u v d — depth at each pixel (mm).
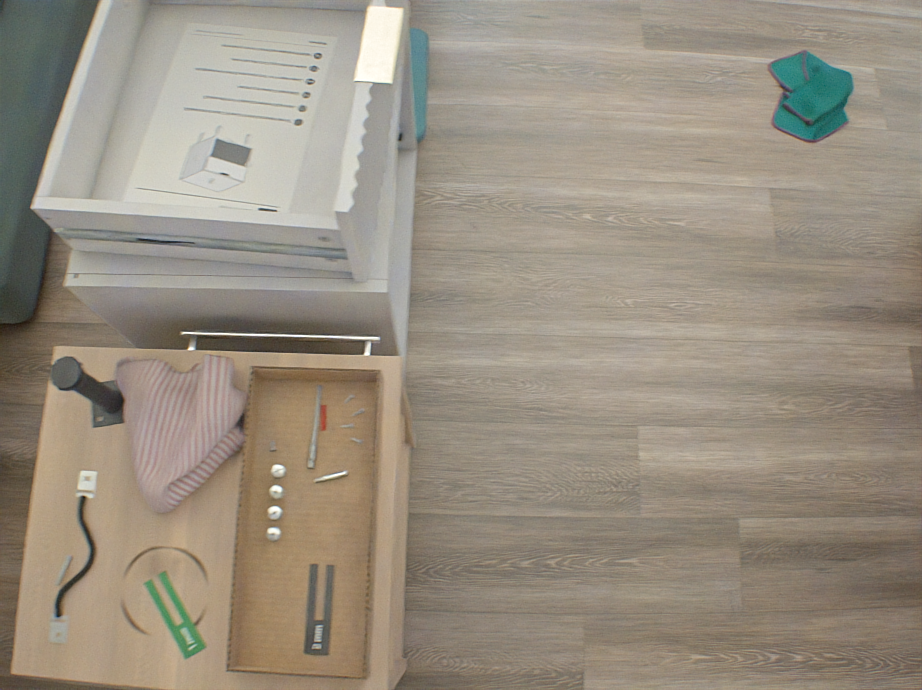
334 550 909
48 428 952
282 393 965
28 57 1492
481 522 1415
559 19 1747
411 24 1740
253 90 1010
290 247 893
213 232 881
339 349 1170
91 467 939
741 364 1506
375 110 871
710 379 1497
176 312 1035
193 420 902
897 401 1485
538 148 1644
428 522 1414
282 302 991
